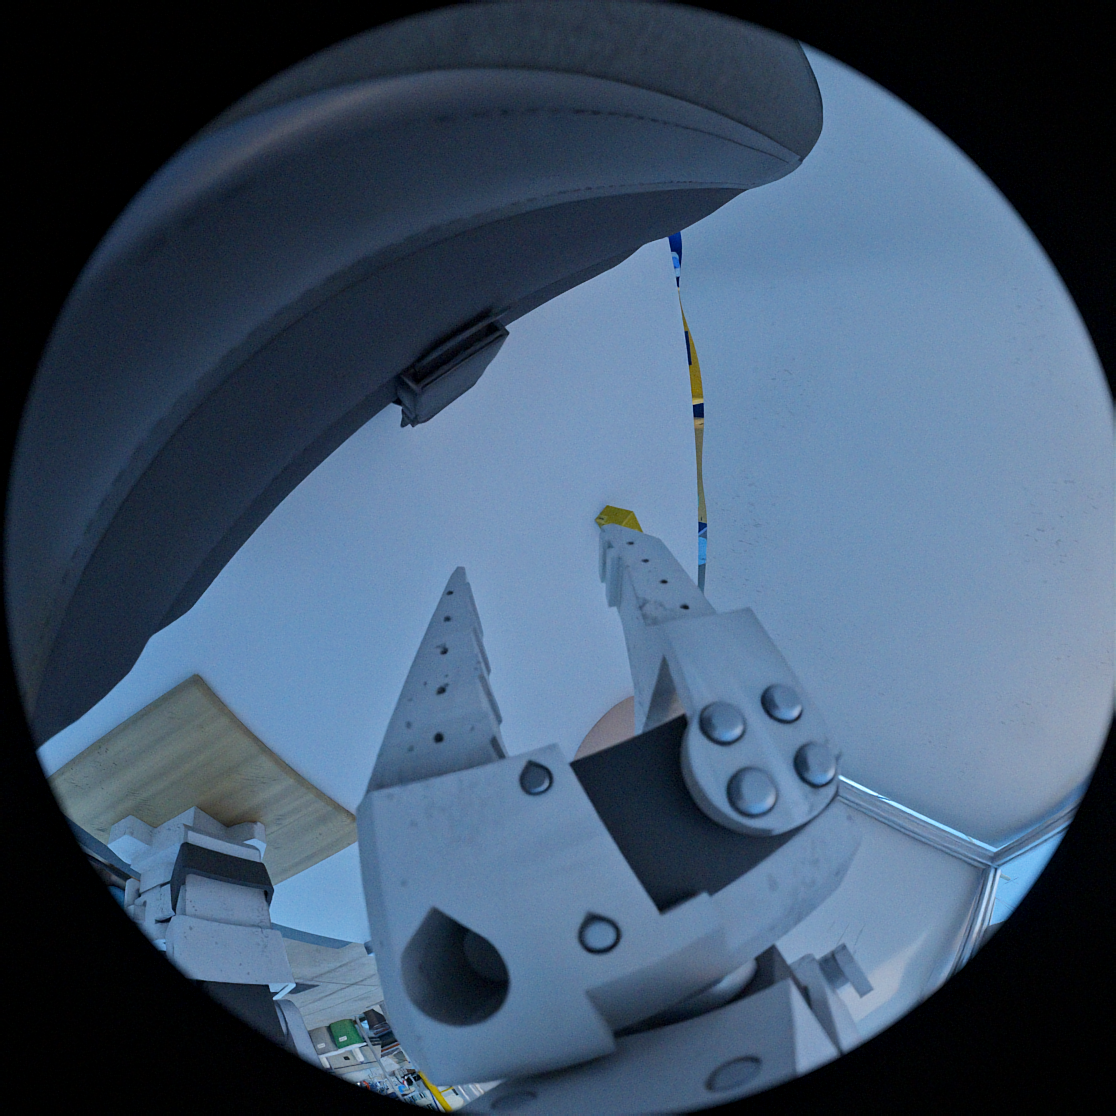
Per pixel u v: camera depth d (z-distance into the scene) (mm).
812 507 256
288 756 142
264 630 125
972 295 79
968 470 138
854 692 279
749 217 170
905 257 101
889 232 100
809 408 227
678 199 59
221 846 79
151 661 84
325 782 160
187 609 61
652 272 215
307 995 852
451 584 85
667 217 70
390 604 169
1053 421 70
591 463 234
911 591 208
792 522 281
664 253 216
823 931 181
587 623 280
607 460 243
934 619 194
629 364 229
